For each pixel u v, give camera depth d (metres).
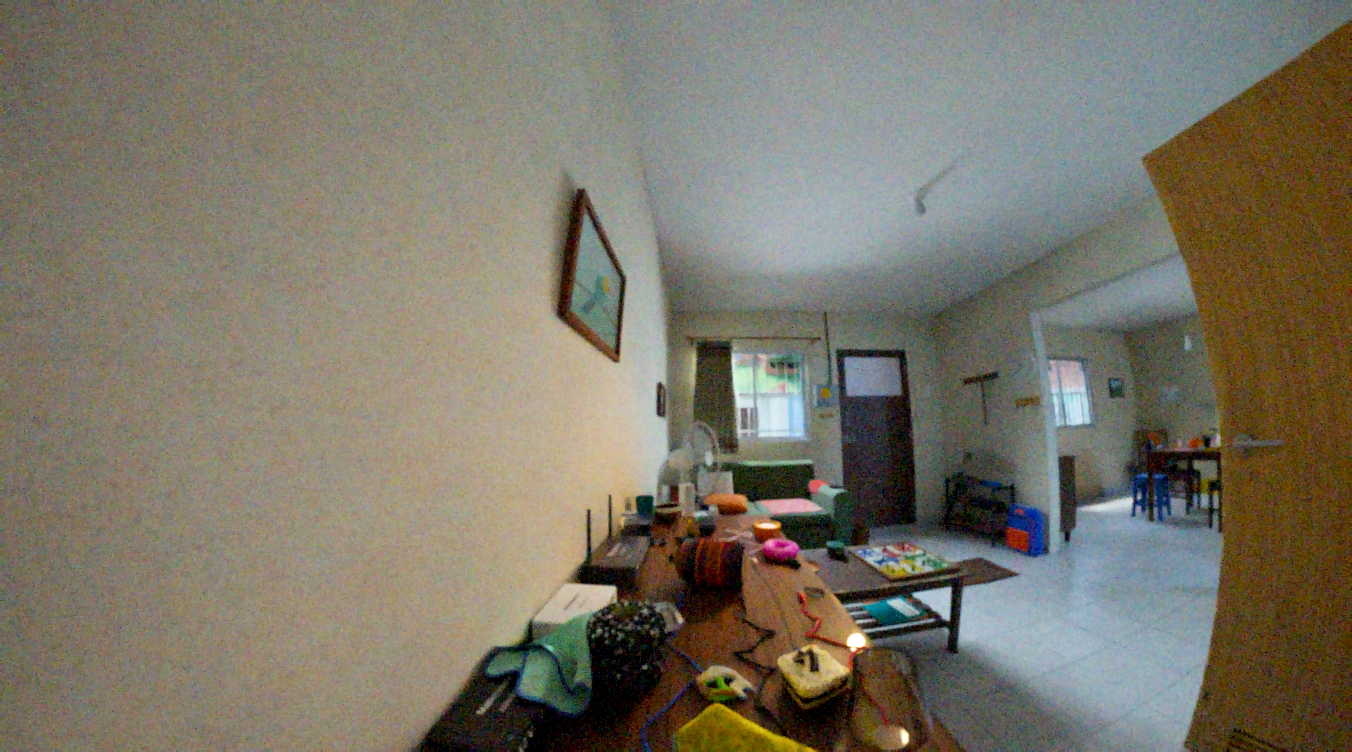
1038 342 2.153
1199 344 2.420
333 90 0.147
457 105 0.279
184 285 0.088
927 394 3.350
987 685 0.916
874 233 1.991
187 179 0.077
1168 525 1.785
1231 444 0.444
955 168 1.346
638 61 0.943
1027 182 1.328
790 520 2.383
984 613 1.400
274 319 0.142
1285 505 0.290
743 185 1.615
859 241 2.098
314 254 0.164
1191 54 0.421
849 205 1.733
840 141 1.288
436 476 0.294
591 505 0.781
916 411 3.282
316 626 0.150
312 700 0.129
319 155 0.152
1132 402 3.352
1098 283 1.589
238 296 0.118
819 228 1.978
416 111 0.228
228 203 0.103
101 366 0.052
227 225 0.105
